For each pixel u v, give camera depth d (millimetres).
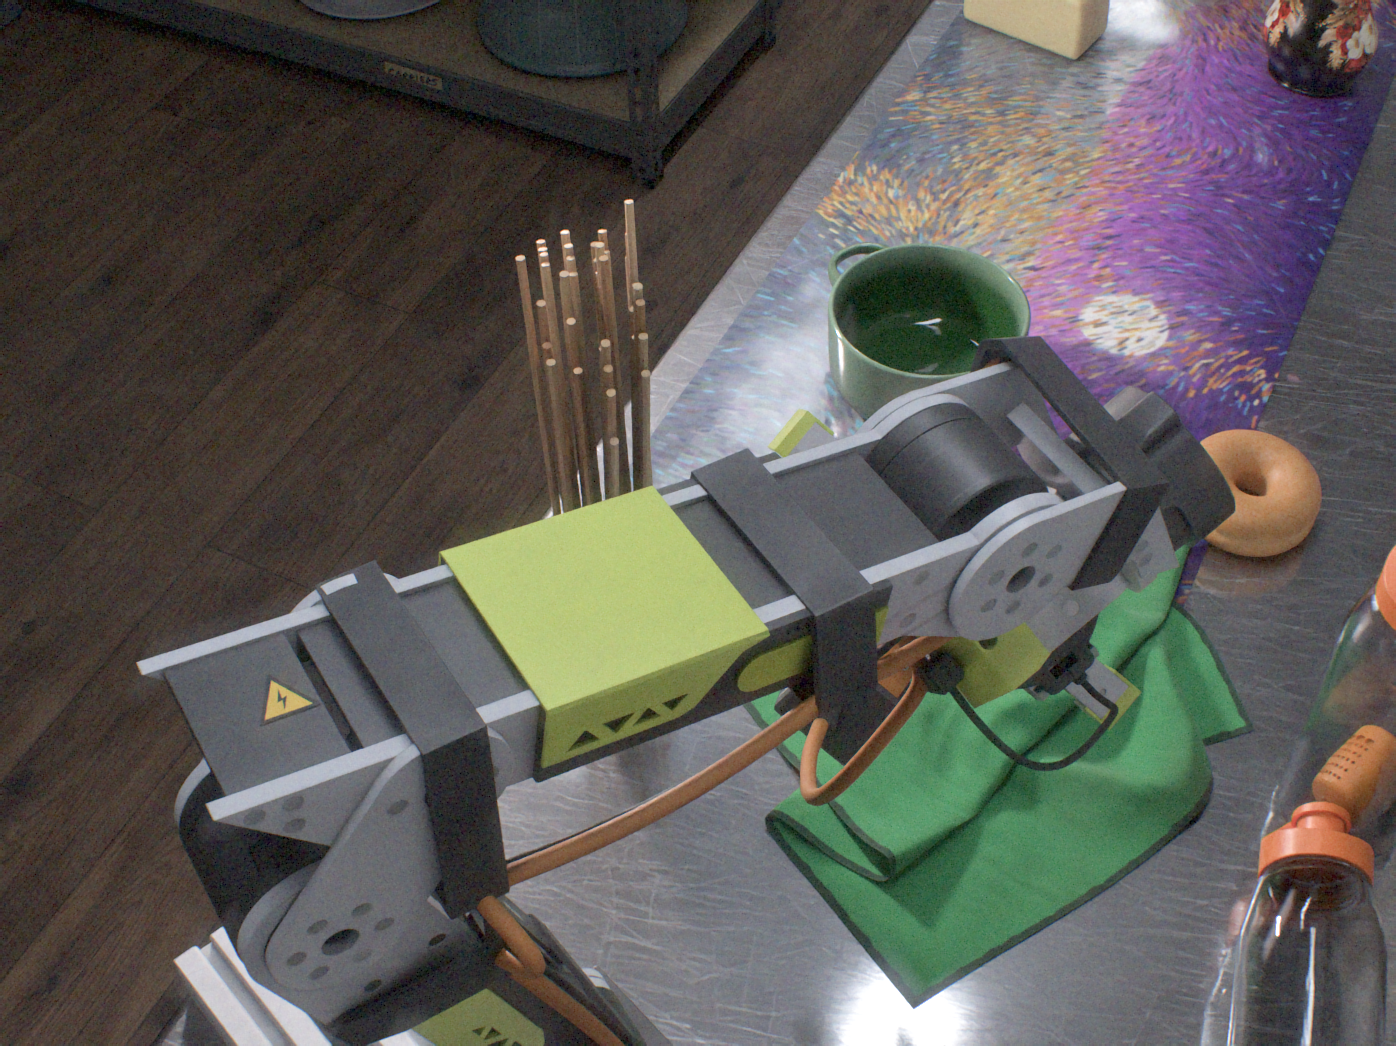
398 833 501
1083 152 1449
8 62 3220
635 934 998
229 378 2641
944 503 586
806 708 564
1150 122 1474
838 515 579
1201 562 1162
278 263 2810
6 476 2522
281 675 500
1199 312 1320
